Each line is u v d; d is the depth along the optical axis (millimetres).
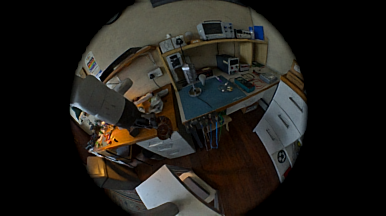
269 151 550
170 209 166
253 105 1038
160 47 445
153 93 821
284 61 355
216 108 482
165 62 535
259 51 646
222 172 729
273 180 332
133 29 389
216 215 132
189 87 725
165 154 810
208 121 444
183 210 187
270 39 370
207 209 173
